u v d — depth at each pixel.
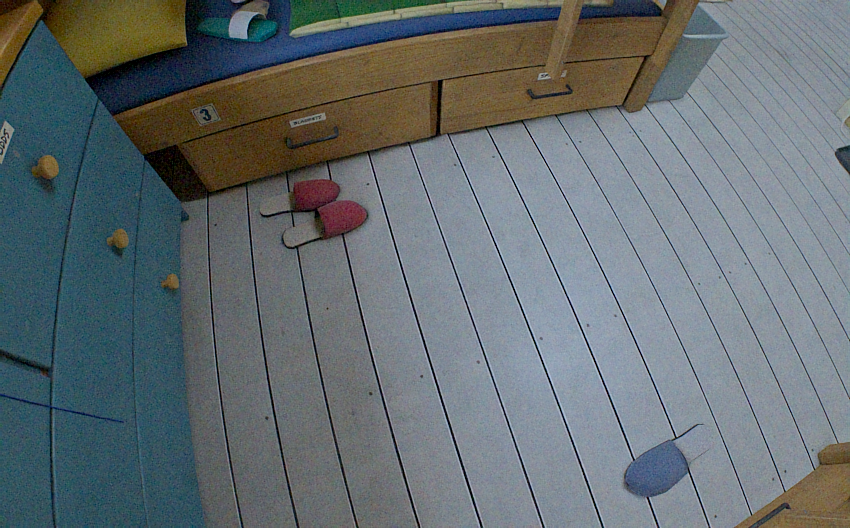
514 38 1.029
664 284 1.111
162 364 0.804
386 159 1.297
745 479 0.856
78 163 0.641
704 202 1.249
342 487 0.873
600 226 1.196
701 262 1.145
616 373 0.997
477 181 1.262
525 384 0.988
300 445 0.914
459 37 0.985
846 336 1.026
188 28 0.997
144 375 0.722
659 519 0.828
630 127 1.392
